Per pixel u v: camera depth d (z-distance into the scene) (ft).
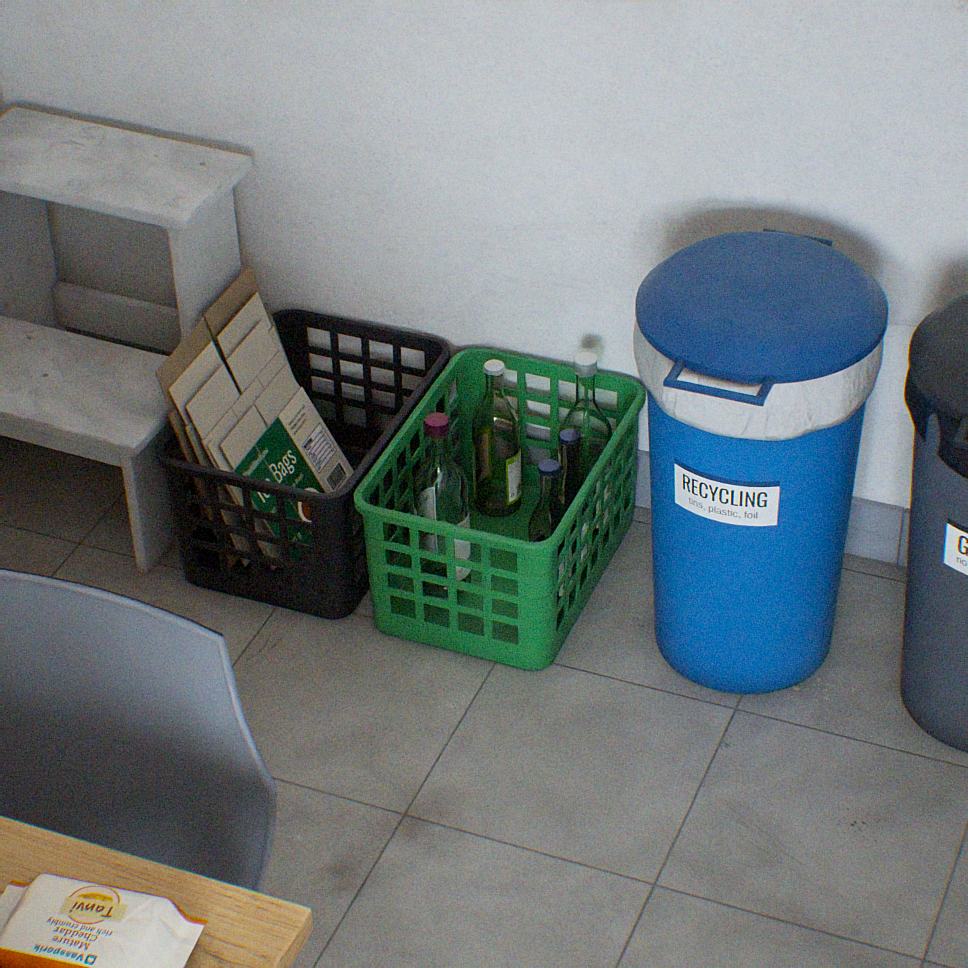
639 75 9.772
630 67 9.766
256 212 11.011
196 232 10.447
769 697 10.011
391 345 11.173
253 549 10.377
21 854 6.045
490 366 10.610
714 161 9.876
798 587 9.669
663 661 10.212
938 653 9.481
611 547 10.714
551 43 9.845
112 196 10.328
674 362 9.009
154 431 10.337
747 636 9.797
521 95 10.055
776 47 9.449
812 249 9.379
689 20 9.530
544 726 9.895
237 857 6.794
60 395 10.525
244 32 10.425
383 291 10.995
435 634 10.256
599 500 10.345
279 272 11.175
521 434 11.053
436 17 9.989
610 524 10.602
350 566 10.331
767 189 9.857
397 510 10.448
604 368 10.756
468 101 10.179
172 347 11.350
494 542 9.731
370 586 10.282
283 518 10.180
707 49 9.576
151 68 10.748
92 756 6.900
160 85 10.786
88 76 10.920
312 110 10.533
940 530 9.111
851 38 9.298
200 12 10.454
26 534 11.033
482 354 10.865
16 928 5.682
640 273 10.364
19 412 10.424
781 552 9.502
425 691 10.088
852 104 9.468
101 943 5.636
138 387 10.563
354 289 11.056
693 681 10.086
